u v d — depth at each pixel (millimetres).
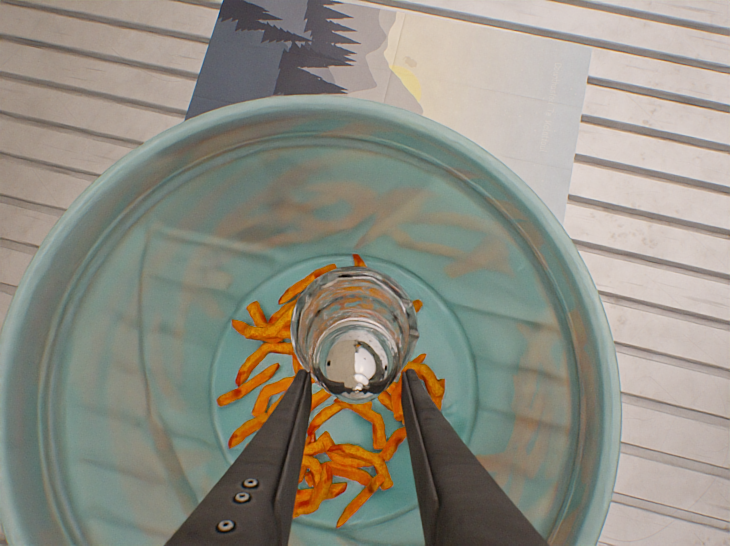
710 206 564
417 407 152
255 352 534
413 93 602
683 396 527
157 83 618
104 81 621
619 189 571
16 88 624
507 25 621
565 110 591
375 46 615
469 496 106
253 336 512
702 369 543
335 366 151
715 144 579
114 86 619
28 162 618
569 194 573
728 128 580
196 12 634
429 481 114
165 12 636
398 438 508
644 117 586
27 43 649
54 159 604
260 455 122
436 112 596
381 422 510
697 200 565
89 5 642
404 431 508
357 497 503
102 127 609
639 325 542
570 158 580
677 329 540
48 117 615
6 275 579
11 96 622
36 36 637
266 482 112
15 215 593
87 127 610
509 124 590
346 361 150
